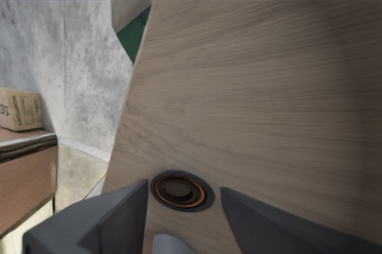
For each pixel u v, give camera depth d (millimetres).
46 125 1508
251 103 64
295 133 63
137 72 81
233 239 87
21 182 1221
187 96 72
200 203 83
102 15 830
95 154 1237
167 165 90
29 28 1161
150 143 91
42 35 1111
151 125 86
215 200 83
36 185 1435
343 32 54
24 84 1462
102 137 1125
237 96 65
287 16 57
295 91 60
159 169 94
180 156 84
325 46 56
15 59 1395
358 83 56
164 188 97
